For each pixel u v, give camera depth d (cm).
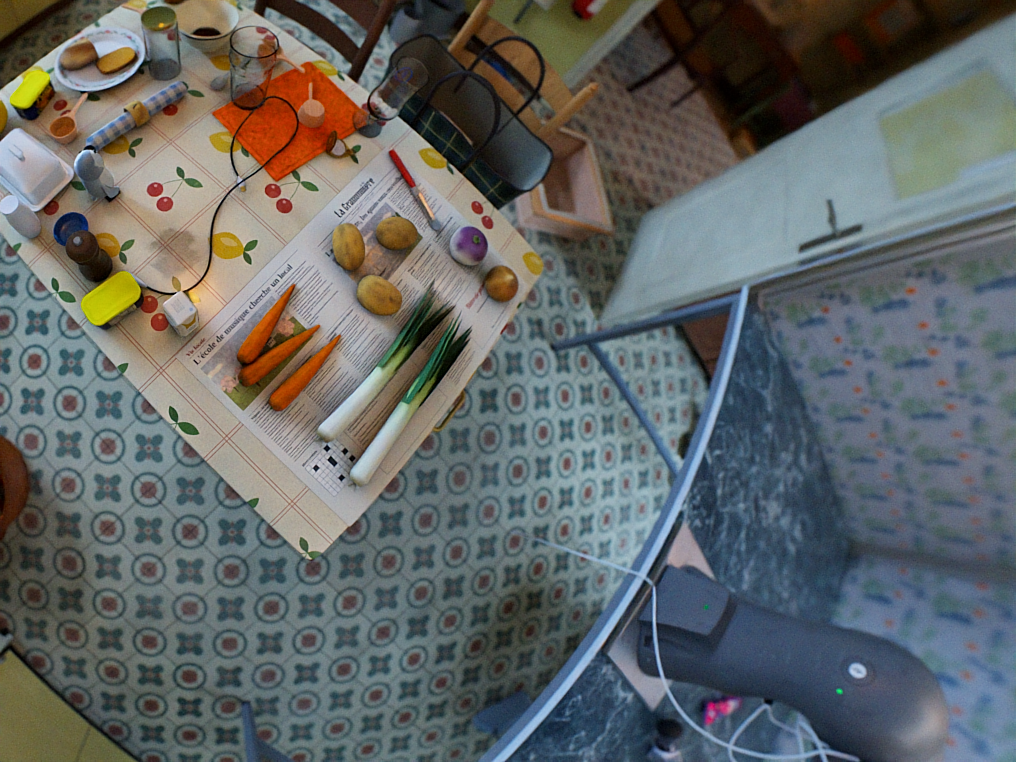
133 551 131.5
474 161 76.9
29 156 67.6
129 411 139.9
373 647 124.1
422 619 125.6
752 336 56.6
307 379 64.7
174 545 131.9
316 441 61.8
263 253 70.7
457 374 66.8
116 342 68.0
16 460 128.9
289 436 65.3
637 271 135.0
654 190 158.8
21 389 141.1
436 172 73.9
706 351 126.0
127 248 70.9
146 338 68.1
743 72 154.8
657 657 36.3
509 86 82.5
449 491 134.2
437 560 129.7
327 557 130.8
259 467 64.5
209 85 77.1
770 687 19.8
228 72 76.6
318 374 67.0
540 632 122.0
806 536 46.0
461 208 72.5
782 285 48.4
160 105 73.6
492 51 166.9
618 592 52.2
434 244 71.0
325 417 65.8
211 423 65.8
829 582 42.0
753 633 26.4
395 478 135.4
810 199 54.1
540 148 76.4
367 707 119.3
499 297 66.4
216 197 72.5
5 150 67.9
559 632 121.4
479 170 77.2
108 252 70.8
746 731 36.5
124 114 72.4
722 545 48.2
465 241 65.6
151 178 73.2
